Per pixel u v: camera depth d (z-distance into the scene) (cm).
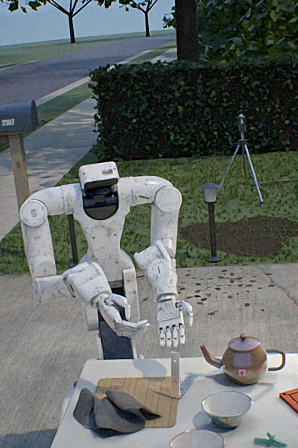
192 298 465.9
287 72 881.3
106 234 246.3
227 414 190.1
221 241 575.1
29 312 465.5
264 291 466.2
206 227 616.6
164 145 926.8
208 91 899.6
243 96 896.6
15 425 330.4
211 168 844.2
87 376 219.9
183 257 543.0
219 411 190.0
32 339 424.2
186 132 918.5
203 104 901.7
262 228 599.3
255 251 545.0
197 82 890.9
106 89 912.7
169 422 189.8
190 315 208.1
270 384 205.1
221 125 910.9
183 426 187.7
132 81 899.8
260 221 620.0
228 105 900.6
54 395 356.3
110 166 237.7
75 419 195.6
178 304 213.2
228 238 575.3
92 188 241.7
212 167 850.7
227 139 915.5
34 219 236.2
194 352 390.5
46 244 239.3
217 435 171.8
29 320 452.6
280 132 901.7
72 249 543.0
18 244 610.7
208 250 545.3
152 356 390.3
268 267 508.8
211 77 893.8
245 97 896.7
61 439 186.1
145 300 468.7
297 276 486.5
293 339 394.2
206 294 468.8
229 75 890.6
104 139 931.7
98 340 256.7
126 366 224.4
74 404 203.7
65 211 240.7
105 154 934.2
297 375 208.5
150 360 227.1
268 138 909.2
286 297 453.0
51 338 423.6
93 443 183.2
